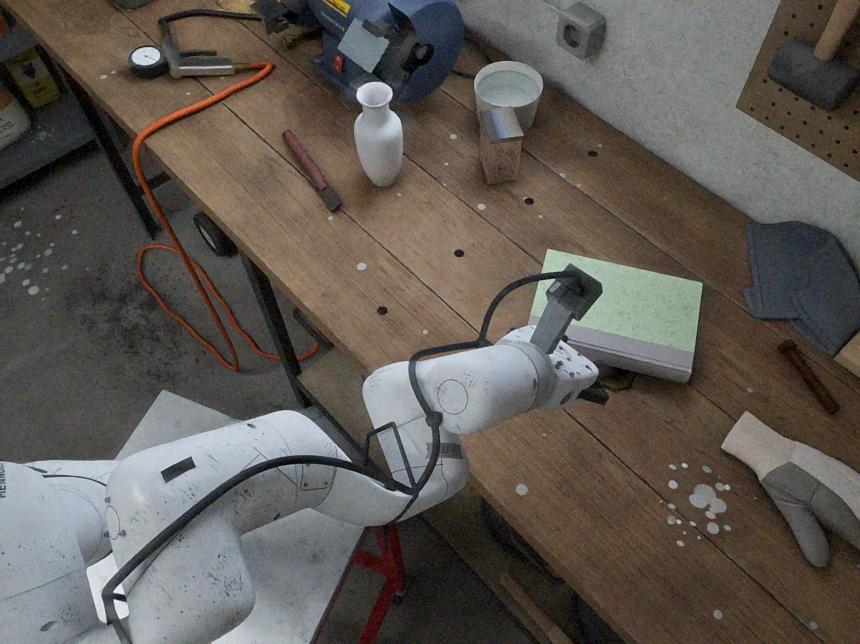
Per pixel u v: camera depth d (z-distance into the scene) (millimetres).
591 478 968
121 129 2585
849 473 939
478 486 986
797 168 1092
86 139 2403
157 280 2233
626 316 1059
